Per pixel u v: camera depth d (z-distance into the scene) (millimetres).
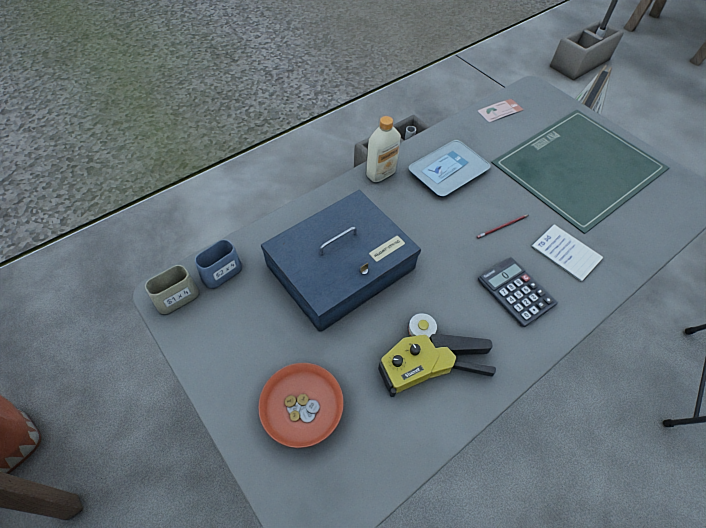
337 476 887
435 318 1084
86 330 1848
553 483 1567
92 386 1721
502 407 969
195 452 1598
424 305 1103
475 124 1481
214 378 991
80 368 1759
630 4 3423
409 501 1527
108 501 1508
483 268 1167
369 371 1007
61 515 1424
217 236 2127
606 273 1166
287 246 1088
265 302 1098
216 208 2222
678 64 2995
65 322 1866
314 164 2405
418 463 903
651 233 1243
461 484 1559
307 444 885
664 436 1663
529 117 1507
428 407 965
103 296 1937
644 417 1700
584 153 1410
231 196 2268
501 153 1407
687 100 2781
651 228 1253
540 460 1608
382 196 1297
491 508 1520
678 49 3094
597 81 1858
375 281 1052
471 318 1086
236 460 899
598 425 1680
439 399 976
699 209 1296
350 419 948
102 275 1995
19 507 1239
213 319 1070
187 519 1483
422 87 2797
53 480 1539
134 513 1490
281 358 1020
